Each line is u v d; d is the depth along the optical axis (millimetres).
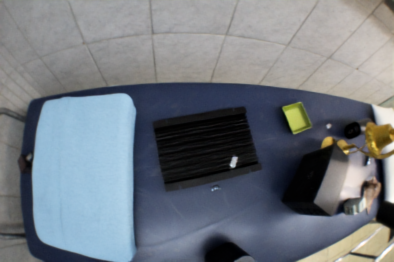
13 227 382
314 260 1188
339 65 573
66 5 277
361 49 437
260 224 471
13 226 384
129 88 524
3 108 366
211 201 474
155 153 488
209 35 492
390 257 1211
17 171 495
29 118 459
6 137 431
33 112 466
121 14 371
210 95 545
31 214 383
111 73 622
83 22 357
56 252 369
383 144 301
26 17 238
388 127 279
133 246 390
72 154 377
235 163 474
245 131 514
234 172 473
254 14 403
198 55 584
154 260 415
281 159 523
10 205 403
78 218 342
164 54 564
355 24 335
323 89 788
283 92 581
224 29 467
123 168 391
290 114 556
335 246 1234
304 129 532
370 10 250
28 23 262
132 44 496
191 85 547
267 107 558
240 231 460
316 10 341
